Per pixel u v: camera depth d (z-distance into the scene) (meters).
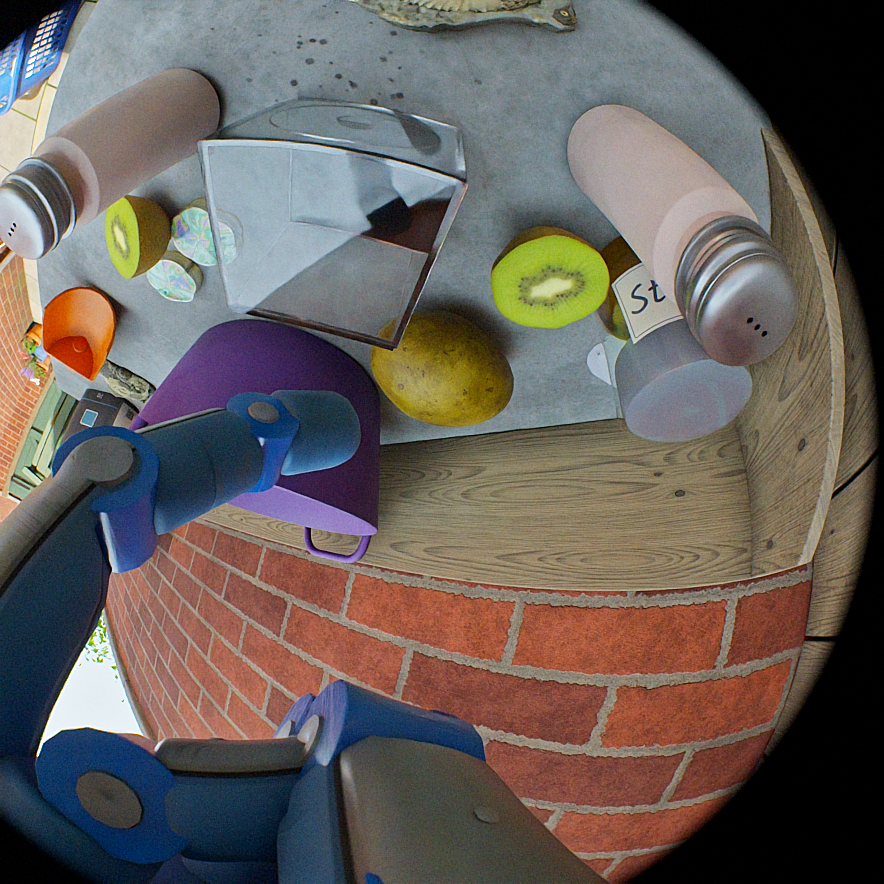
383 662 0.317
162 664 0.649
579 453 0.256
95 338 0.312
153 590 0.875
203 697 0.483
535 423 0.293
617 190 0.055
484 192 0.116
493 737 0.198
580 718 0.158
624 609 0.188
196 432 0.051
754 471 0.109
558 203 0.106
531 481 0.280
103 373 0.395
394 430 0.388
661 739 0.088
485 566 0.273
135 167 0.072
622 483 0.216
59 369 0.471
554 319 0.134
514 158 0.095
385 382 0.187
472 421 0.189
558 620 0.226
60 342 0.290
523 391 0.253
